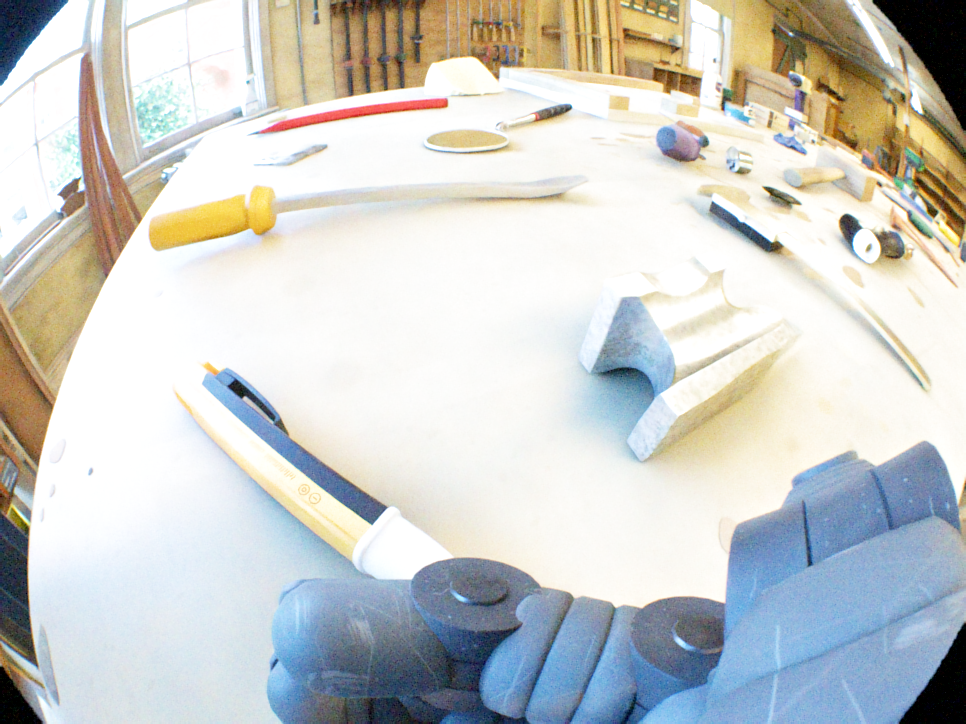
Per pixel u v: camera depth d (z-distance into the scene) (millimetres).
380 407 156
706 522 120
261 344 182
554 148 385
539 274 216
